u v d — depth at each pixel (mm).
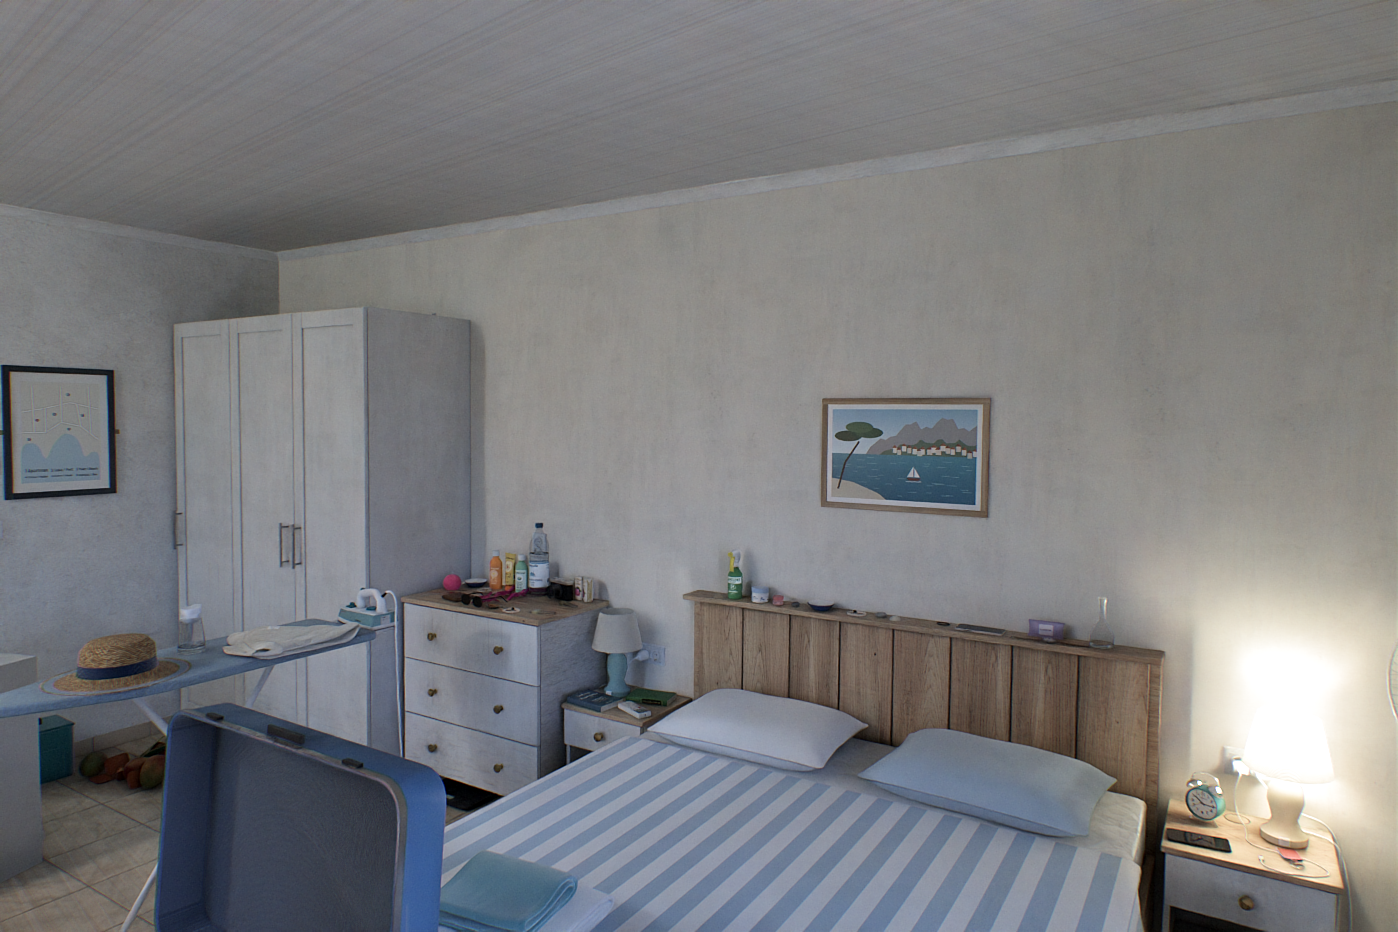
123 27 2049
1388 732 2369
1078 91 2391
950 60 2193
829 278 3181
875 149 2922
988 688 2876
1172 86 2349
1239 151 2501
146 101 2534
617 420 3715
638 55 2180
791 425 3283
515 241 3987
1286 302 2455
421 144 2913
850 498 3157
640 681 3699
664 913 1978
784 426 3298
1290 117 2435
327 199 3671
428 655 3739
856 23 1993
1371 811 2394
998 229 2861
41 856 3178
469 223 4076
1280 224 2456
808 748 2754
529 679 3433
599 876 2135
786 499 3305
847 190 3132
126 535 4310
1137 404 2663
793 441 3281
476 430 4162
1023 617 2863
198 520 4393
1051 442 2798
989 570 2915
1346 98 2353
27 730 3118
